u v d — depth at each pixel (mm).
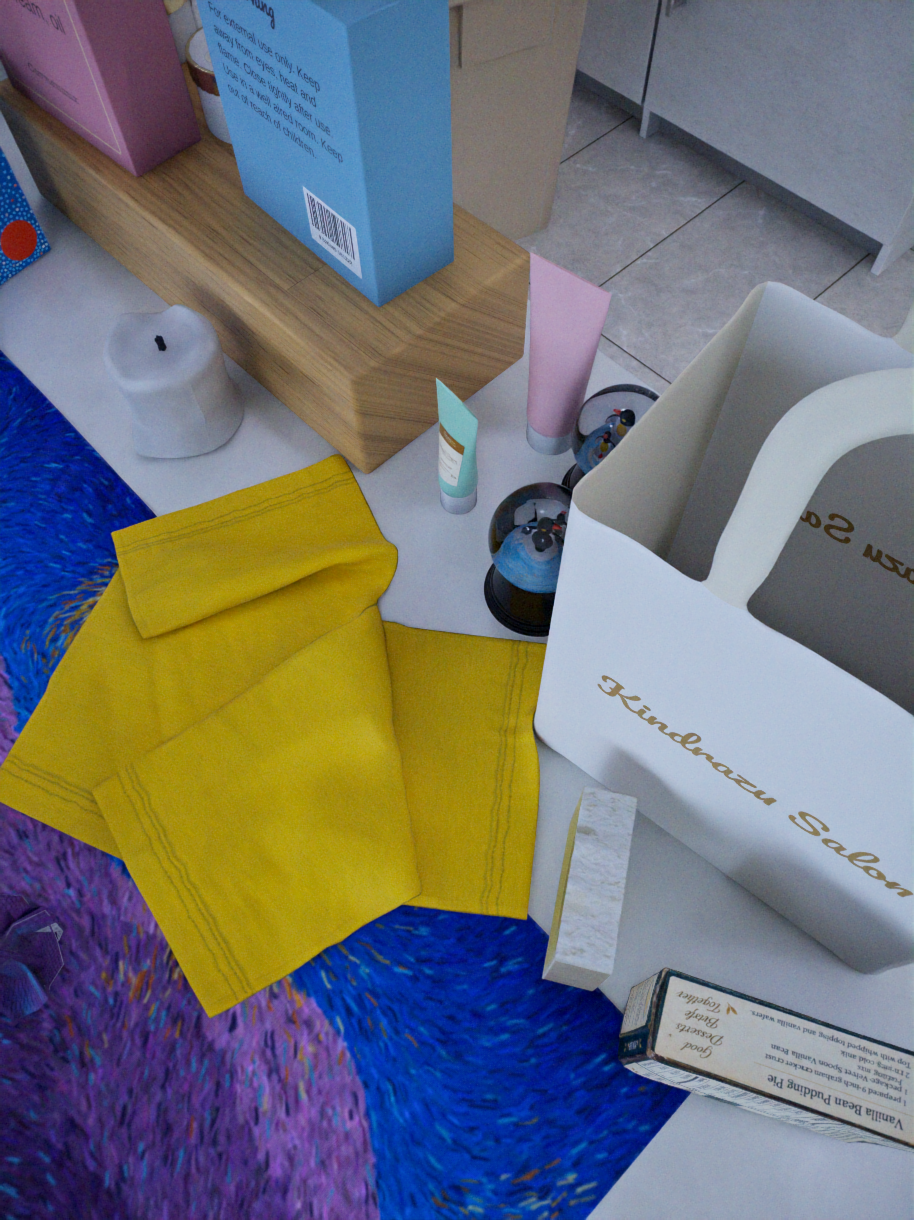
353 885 450
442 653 522
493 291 550
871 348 347
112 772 490
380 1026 430
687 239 1779
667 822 461
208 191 586
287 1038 428
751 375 397
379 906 448
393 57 420
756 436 420
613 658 369
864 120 1533
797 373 378
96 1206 398
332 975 441
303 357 534
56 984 441
